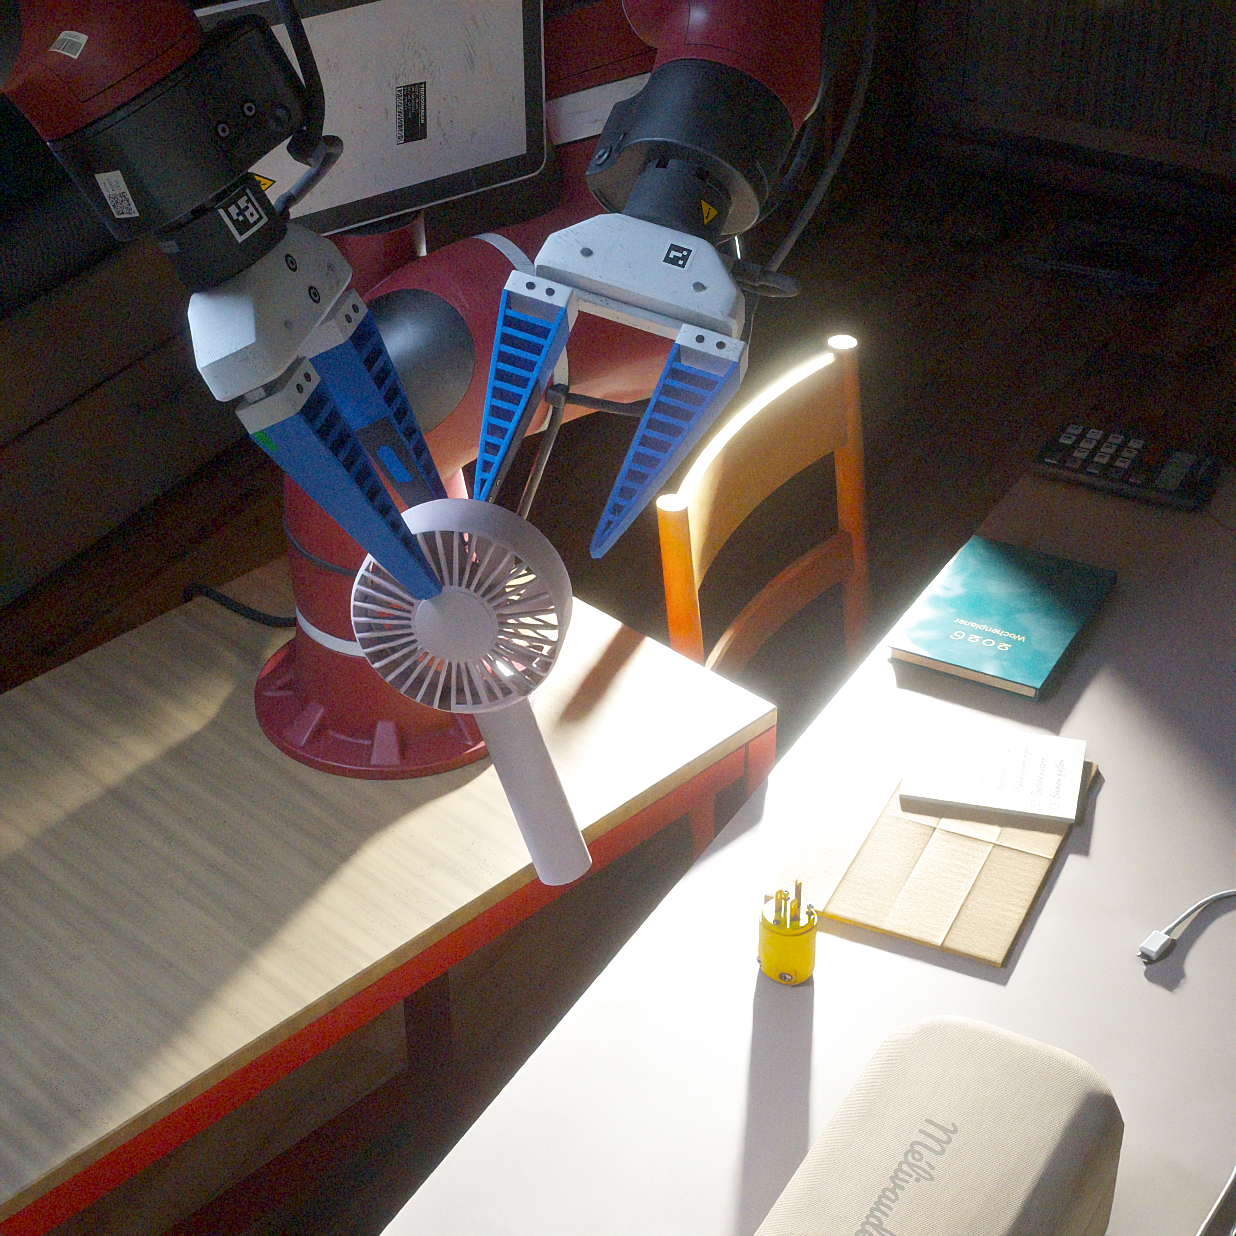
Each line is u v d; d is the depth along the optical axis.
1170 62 4.084
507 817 1.688
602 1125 1.484
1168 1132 1.475
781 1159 1.460
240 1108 2.522
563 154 1.629
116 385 3.343
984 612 1.925
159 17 1.002
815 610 3.290
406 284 1.551
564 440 3.684
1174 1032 1.547
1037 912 1.645
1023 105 4.264
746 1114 1.491
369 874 1.639
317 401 1.077
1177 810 1.736
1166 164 4.325
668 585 1.952
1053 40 4.173
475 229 4.073
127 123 1.004
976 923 1.630
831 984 1.588
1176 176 4.326
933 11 4.406
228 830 1.679
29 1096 1.468
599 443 3.675
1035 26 4.180
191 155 1.015
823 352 3.915
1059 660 1.874
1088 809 1.738
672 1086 1.511
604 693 1.811
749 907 1.652
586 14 1.584
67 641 3.244
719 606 3.300
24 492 3.233
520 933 2.746
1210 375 3.838
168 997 1.539
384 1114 2.333
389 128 1.542
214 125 1.019
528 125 1.605
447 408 1.541
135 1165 1.473
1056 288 4.100
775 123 1.247
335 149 1.070
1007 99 4.274
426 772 1.726
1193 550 2.025
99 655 1.859
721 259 1.221
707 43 1.246
